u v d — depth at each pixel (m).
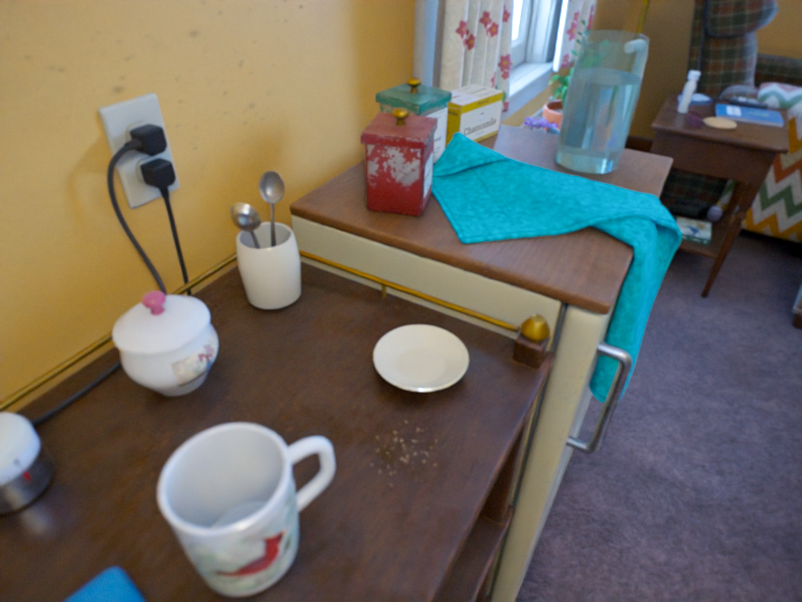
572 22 1.573
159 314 0.493
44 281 0.540
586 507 1.288
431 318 0.631
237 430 0.380
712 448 1.434
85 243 0.566
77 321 0.587
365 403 0.524
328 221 0.709
